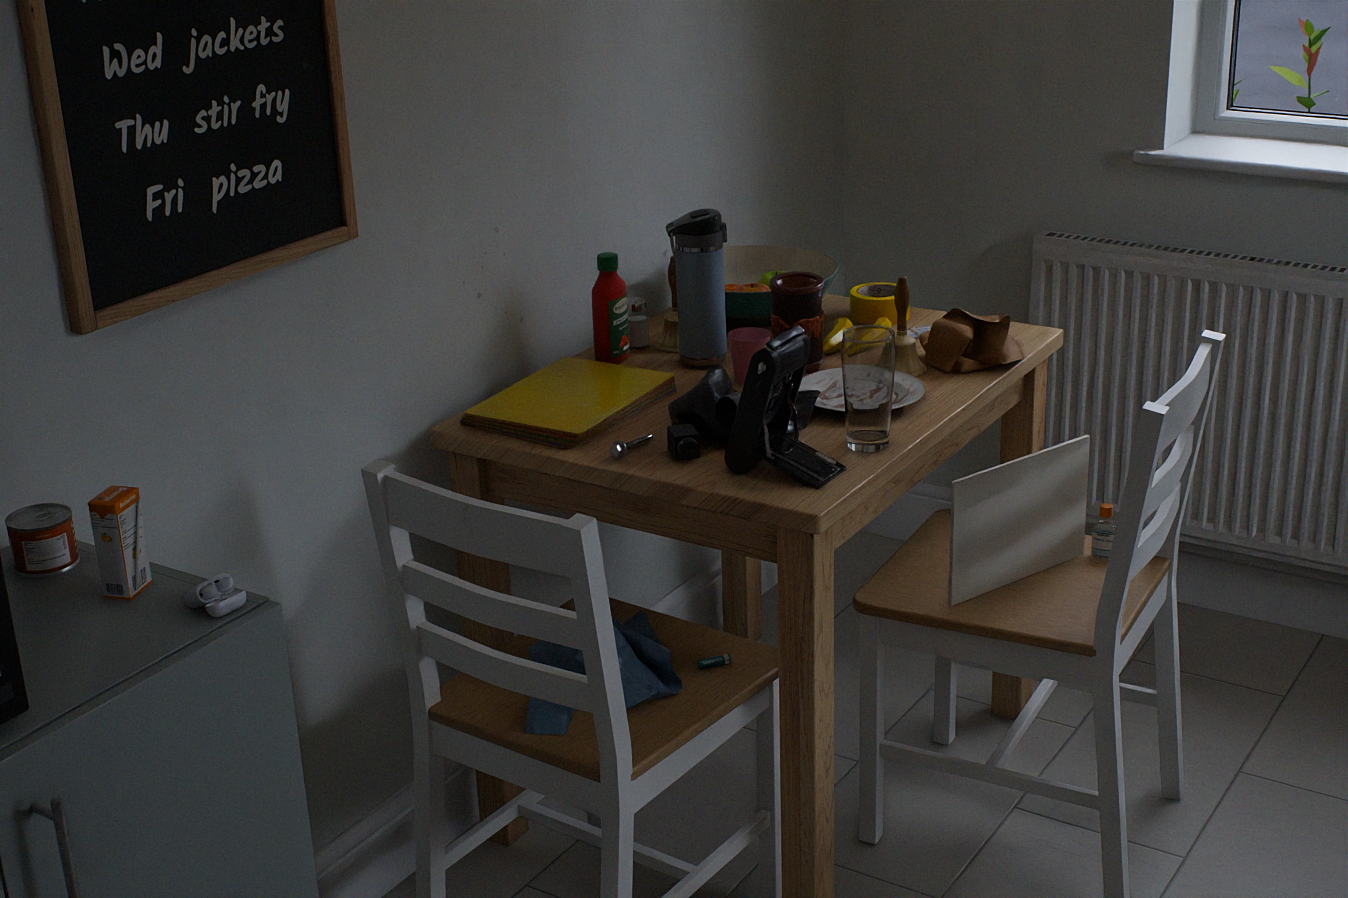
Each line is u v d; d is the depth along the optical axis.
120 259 2.237
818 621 2.540
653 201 3.277
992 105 3.666
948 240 3.820
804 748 2.615
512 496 2.791
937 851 2.992
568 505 2.734
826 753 2.642
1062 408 3.715
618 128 3.141
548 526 2.254
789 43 3.600
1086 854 2.971
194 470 2.428
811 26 3.665
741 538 2.575
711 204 3.452
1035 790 2.832
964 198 3.768
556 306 3.076
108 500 1.982
